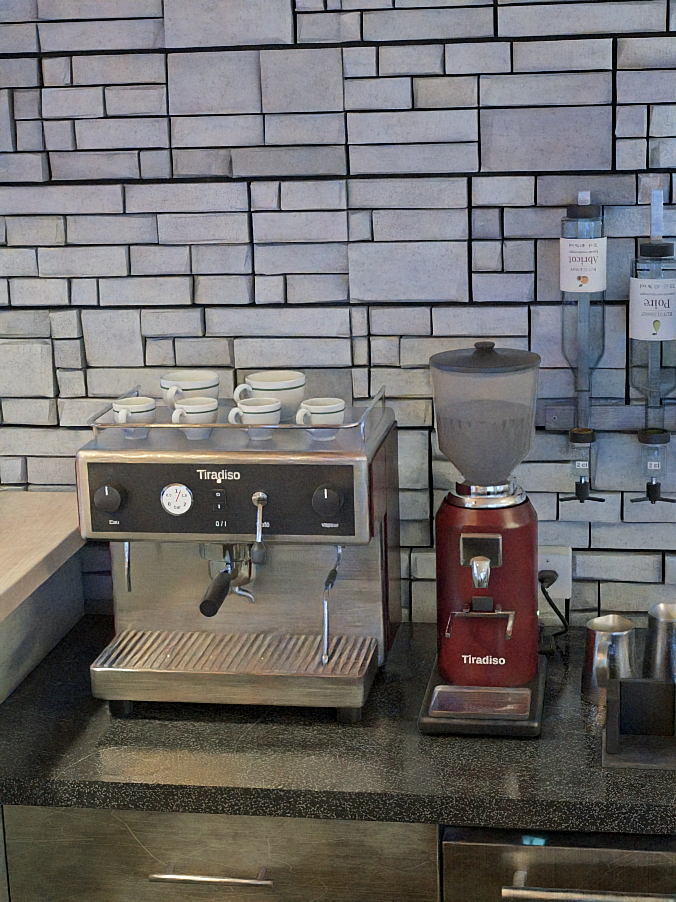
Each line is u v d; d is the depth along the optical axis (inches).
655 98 98.20
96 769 87.18
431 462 106.94
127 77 103.26
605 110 98.93
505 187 101.30
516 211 101.34
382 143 102.58
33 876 89.31
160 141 104.14
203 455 89.78
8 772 87.15
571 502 104.85
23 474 111.02
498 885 85.15
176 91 103.44
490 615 91.93
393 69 100.39
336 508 88.10
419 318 104.05
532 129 100.10
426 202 101.97
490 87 100.14
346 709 92.00
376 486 90.60
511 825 82.57
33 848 88.89
